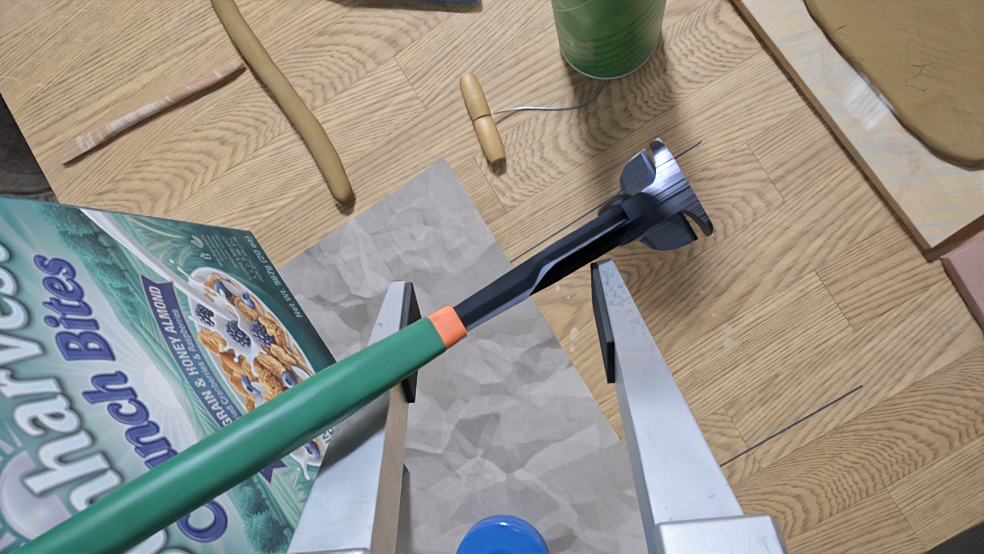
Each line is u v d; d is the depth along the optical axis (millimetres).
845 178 420
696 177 434
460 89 450
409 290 194
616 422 438
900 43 399
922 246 410
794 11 415
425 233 460
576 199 445
